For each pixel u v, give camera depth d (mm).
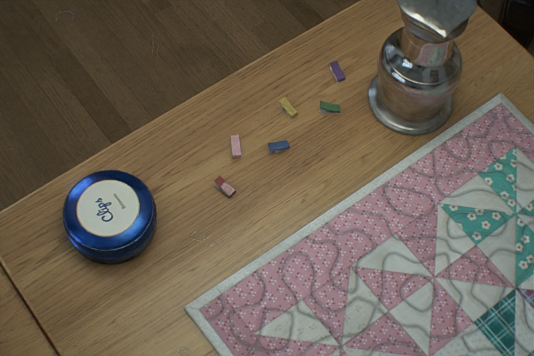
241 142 1134
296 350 993
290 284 1034
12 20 2188
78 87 2091
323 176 1114
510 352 1000
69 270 1036
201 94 1170
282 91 1177
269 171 1115
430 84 1068
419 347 1000
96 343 992
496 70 1210
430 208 1092
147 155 1120
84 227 1015
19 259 1040
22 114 2047
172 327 1006
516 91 1193
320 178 1112
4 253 1043
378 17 1248
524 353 999
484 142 1144
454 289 1038
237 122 1150
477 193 1105
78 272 1035
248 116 1155
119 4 2224
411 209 1090
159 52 2151
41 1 2223
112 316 1009
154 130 1139
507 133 1152
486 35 1241
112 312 1012
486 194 1105
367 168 1122
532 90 1195
